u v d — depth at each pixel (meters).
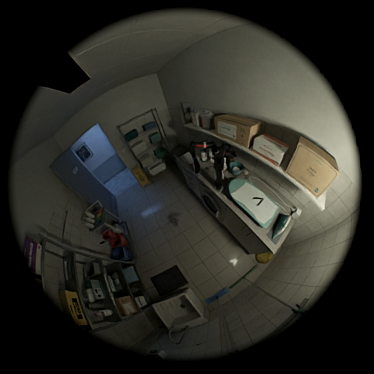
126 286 0.860
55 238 0.509
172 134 2.683
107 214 1.926
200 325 0.471
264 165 0.959
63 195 0.992
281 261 0.781
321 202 0.273
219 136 0.969
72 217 1.026
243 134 0.704
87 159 2.627
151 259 1.550
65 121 0.888
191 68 0.815
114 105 1.462
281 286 0.385
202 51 0.497
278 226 0.650
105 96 1.215
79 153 2.314
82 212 1.339
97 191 1.969
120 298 0.605
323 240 0.274
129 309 0.537
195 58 0.637
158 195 2.499
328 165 0.178
